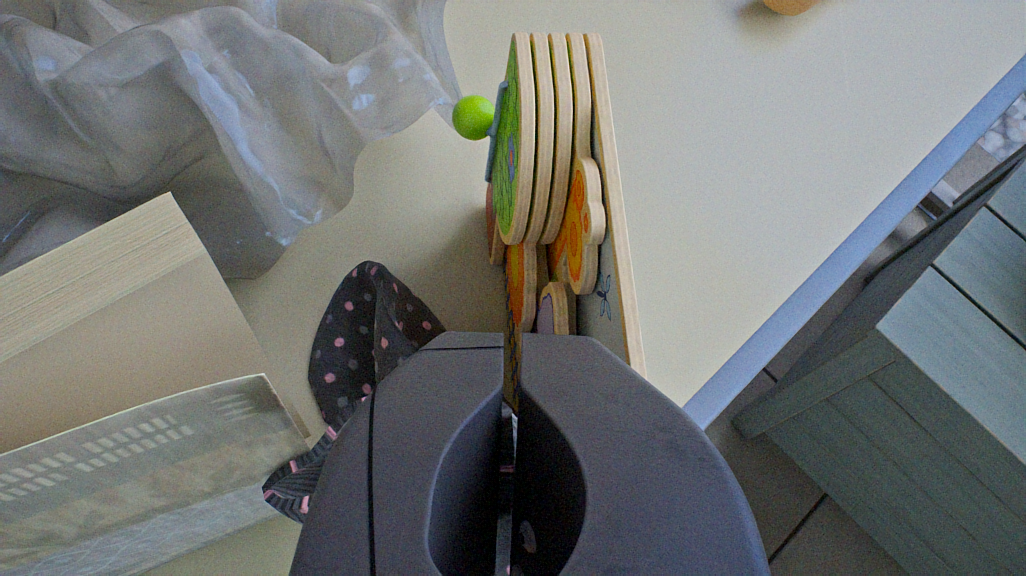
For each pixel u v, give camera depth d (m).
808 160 0.375
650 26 0.392
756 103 0.383
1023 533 0.883
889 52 0.402
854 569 1.170
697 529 0.121
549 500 0.151
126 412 0.144
